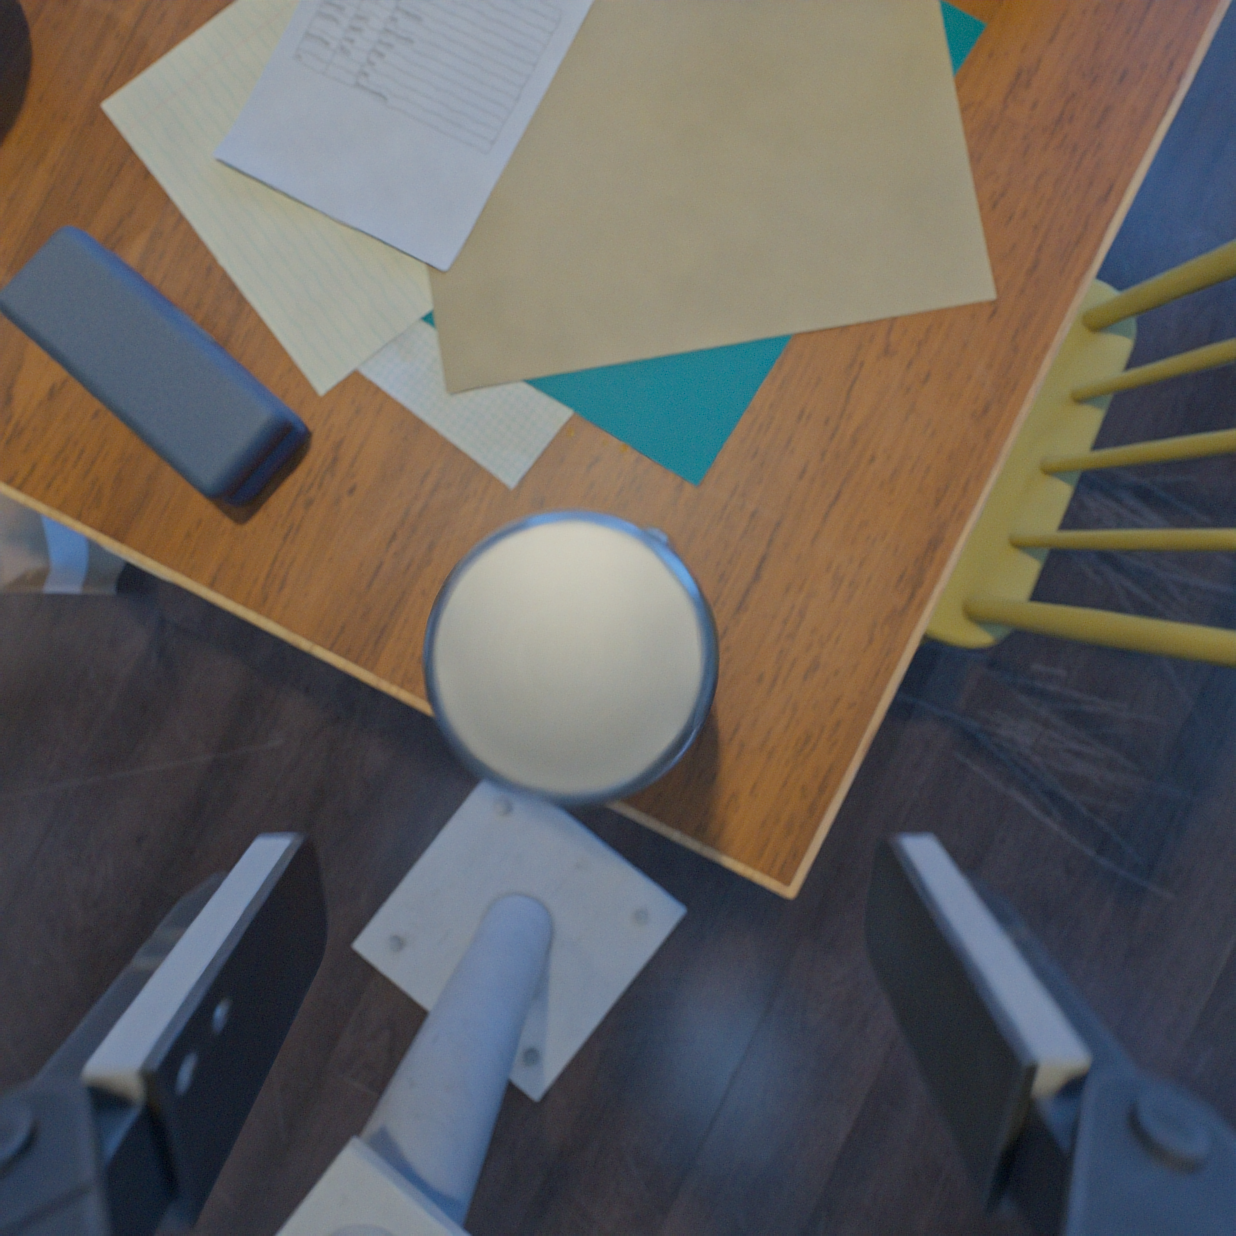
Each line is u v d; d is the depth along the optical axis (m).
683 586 0.108
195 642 1.129
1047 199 0.367
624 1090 1.070
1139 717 1.069
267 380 0.378
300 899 0.096
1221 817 1.058
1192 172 1.106
